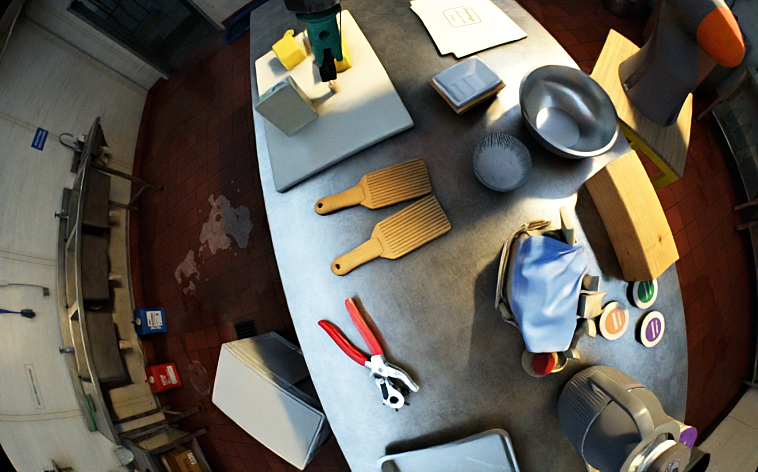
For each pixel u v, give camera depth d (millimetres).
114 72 1775
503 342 413
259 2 2113
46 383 524
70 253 1124
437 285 458
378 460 398
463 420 404
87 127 1460
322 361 487
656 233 290
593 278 280
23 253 651
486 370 412
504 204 449
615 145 402
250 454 1390
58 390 615
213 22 2102
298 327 509
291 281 528
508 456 361
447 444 376
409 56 544
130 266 1858
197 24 2641
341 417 459
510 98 472
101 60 1496
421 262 470
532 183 441
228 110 1891
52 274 944
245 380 1009
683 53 240
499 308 384
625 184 316
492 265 439
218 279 1637
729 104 641
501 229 444
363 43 562
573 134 426
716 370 636
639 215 303
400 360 452
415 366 444
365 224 506
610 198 345
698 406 635
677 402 262
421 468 401
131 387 1356
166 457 1145
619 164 323
